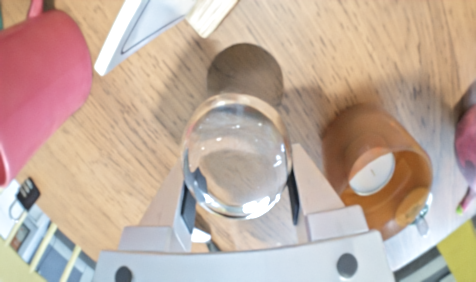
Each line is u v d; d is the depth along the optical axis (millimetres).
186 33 144
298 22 134
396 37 128
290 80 153
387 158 144
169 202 100
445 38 119
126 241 83
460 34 114
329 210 81
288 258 58
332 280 52
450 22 113
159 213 96
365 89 149
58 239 1902
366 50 136
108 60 51
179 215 99
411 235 224
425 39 123
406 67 136
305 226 80
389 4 118
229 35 143
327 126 167
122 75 162
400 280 1658
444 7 109
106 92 170
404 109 152
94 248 305
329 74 148
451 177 178
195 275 58
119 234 270
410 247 236
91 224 271
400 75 140
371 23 127
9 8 132
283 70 150
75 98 148
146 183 216
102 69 52
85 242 301
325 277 53
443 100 142
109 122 185
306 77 151
